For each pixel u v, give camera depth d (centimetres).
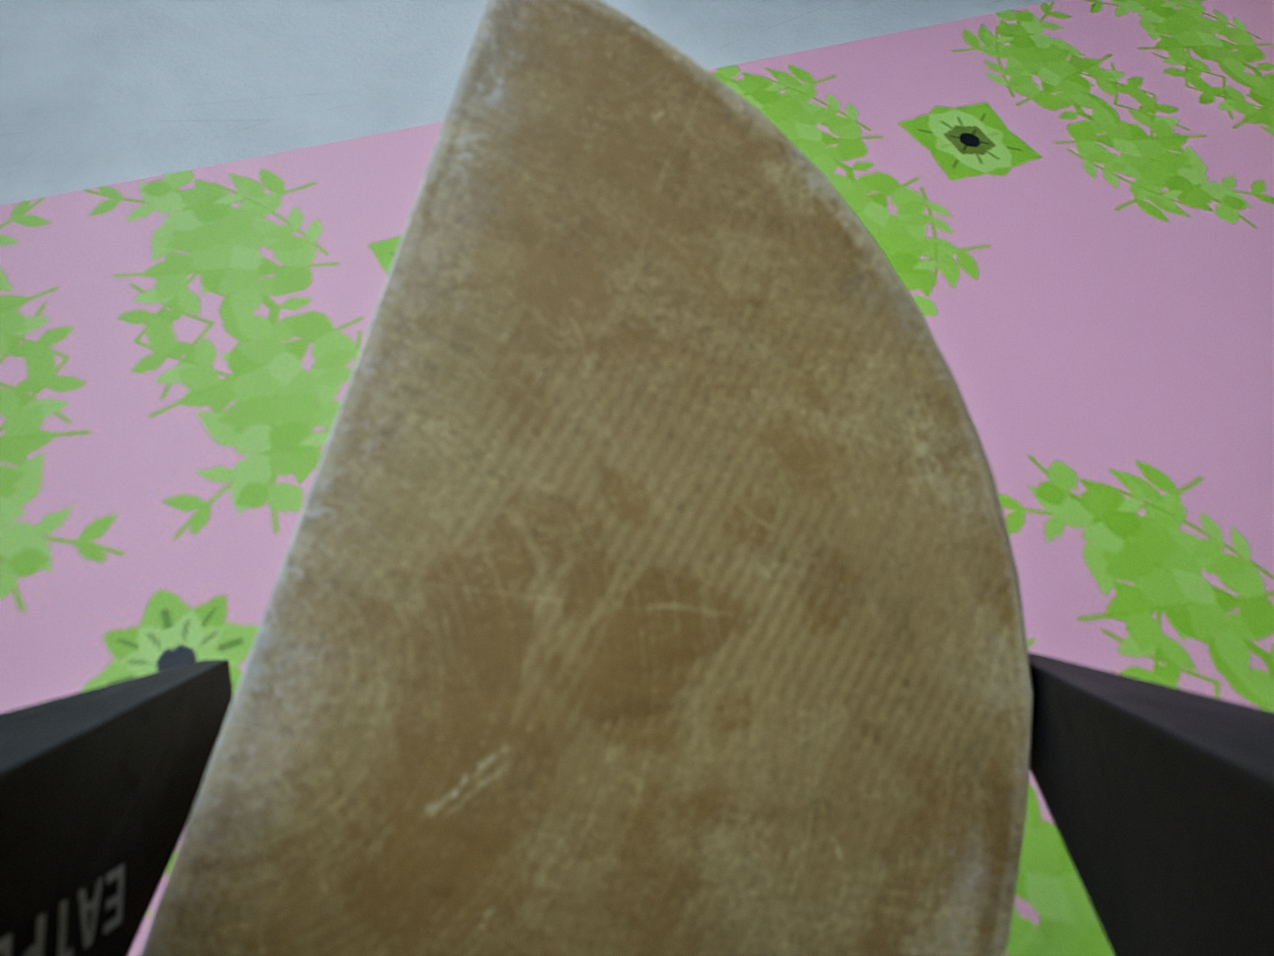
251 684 7.7
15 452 19.8
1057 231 26.8
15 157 24.8
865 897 8.4
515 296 8.5
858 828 8.5
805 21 31.8
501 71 8.8
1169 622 20.1
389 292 8.3
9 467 19.6
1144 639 19.9
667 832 8.1
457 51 29.1
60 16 28.2
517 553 8.2
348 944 7.6
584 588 8.3
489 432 8.3
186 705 8.8
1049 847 17.3
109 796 7.5
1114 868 7.7
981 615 9.0
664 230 8.9
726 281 8.9
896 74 30.3
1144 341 24.7
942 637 8.8
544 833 8.0
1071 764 8.4
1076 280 25.7
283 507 19.7
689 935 8.1
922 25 32.4
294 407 21.1
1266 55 32.9
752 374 8.8
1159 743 7.0
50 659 17.5
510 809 7.9
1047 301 25.2
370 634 7.9
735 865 8.2
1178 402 23.6
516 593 8.2
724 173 9.1
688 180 9.0
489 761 7.9
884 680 8.7
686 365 8.7
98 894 7.2
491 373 8.4
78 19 28.2
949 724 8.7
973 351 23.9
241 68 27.7
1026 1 33.8
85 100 26.3
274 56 28.1
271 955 7.5
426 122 27.2
